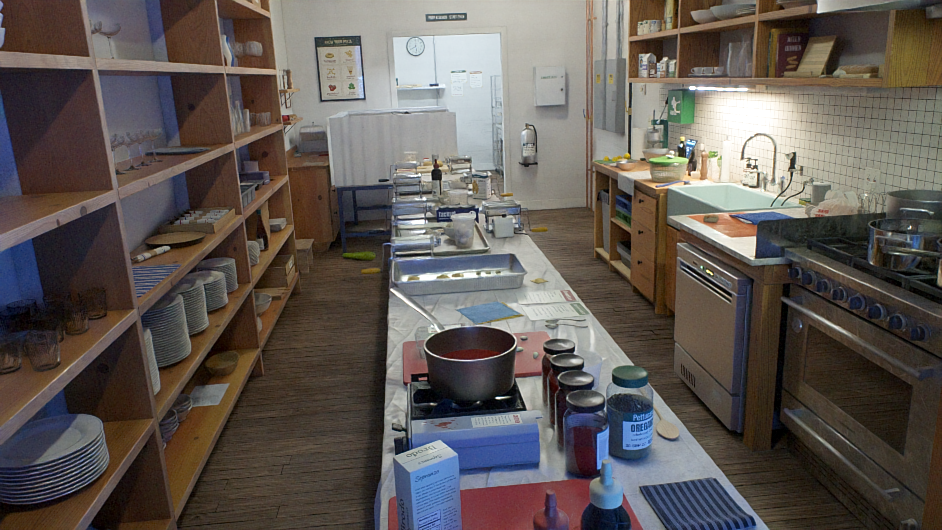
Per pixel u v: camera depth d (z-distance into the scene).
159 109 3.772
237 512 2.902
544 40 8.462
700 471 1.432
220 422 3.290
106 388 2.423
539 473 1.451
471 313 2.434
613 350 2.067
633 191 5.215
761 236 2.913
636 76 6.175
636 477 1.422
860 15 3.505
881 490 2.370
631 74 6.166
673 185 4.862
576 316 2.364
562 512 0.929
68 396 2.417
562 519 0.915
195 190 3.931
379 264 6.678
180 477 2.841
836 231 2.940
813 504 2.786
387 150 6.837
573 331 2.233
